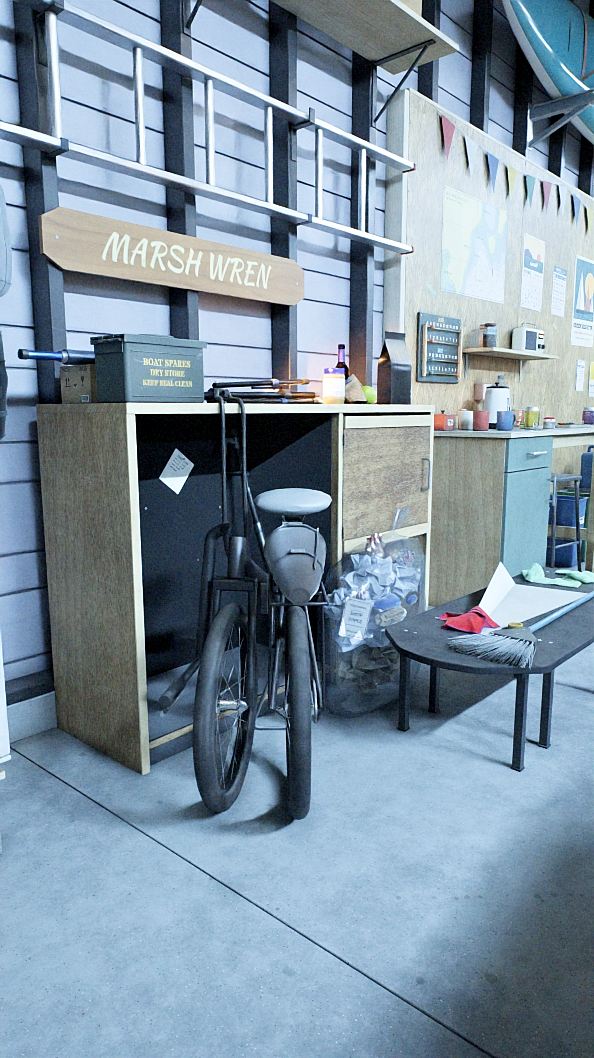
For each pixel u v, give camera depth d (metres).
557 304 4.664
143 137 2.148
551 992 1.216
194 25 2.434
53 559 2.109
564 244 4.643
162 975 1.255
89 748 2.098
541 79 3.840
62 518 2.044
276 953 1.305
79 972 1.262
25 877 1.519
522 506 3.403
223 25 2.525
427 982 1.238
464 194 3.659
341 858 1.581
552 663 1.885
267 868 1.547
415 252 3.395
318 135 2.720
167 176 2.207
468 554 3.431
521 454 3.329
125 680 1.937
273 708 1.750
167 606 2.489
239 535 2.712
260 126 2.709
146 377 1.832
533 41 3.555
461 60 3.677
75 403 1.992
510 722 2.266
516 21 3.441
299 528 1.721
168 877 1.518
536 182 4.246
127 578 1.865
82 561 2.002
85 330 2.263
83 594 2.022
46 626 2.279
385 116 3.265
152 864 1.561
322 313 3.097
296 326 2.840
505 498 3.268
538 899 1.447
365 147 2.907
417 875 1.522
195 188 2.300
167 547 2.459
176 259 2.348
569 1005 1.189
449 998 1.204
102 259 2.146
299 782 1.522
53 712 2.221
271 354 2.894
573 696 2.470
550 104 4.003
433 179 3.437
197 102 2.480
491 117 3.966
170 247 2.324
